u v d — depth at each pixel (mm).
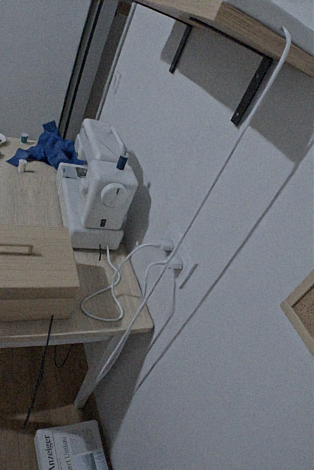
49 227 761
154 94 924
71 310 709
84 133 974
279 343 466
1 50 1804
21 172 1109
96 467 971
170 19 867
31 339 663
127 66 1158
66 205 943
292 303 437
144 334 873
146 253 896
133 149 1035
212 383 598
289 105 477
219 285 606
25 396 1174
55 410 1180
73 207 935
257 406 489
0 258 626
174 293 749
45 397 1206
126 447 935
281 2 490
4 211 922
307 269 434
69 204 940
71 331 706
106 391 1118
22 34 1785
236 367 544
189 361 673
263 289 506
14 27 1739
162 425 751
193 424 638
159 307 808
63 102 2199
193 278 685
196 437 624
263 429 470
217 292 610
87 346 1356
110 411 1074
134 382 911
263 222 517
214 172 644
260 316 506
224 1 327
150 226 885
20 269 627
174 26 842
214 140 650
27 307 645
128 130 1089
